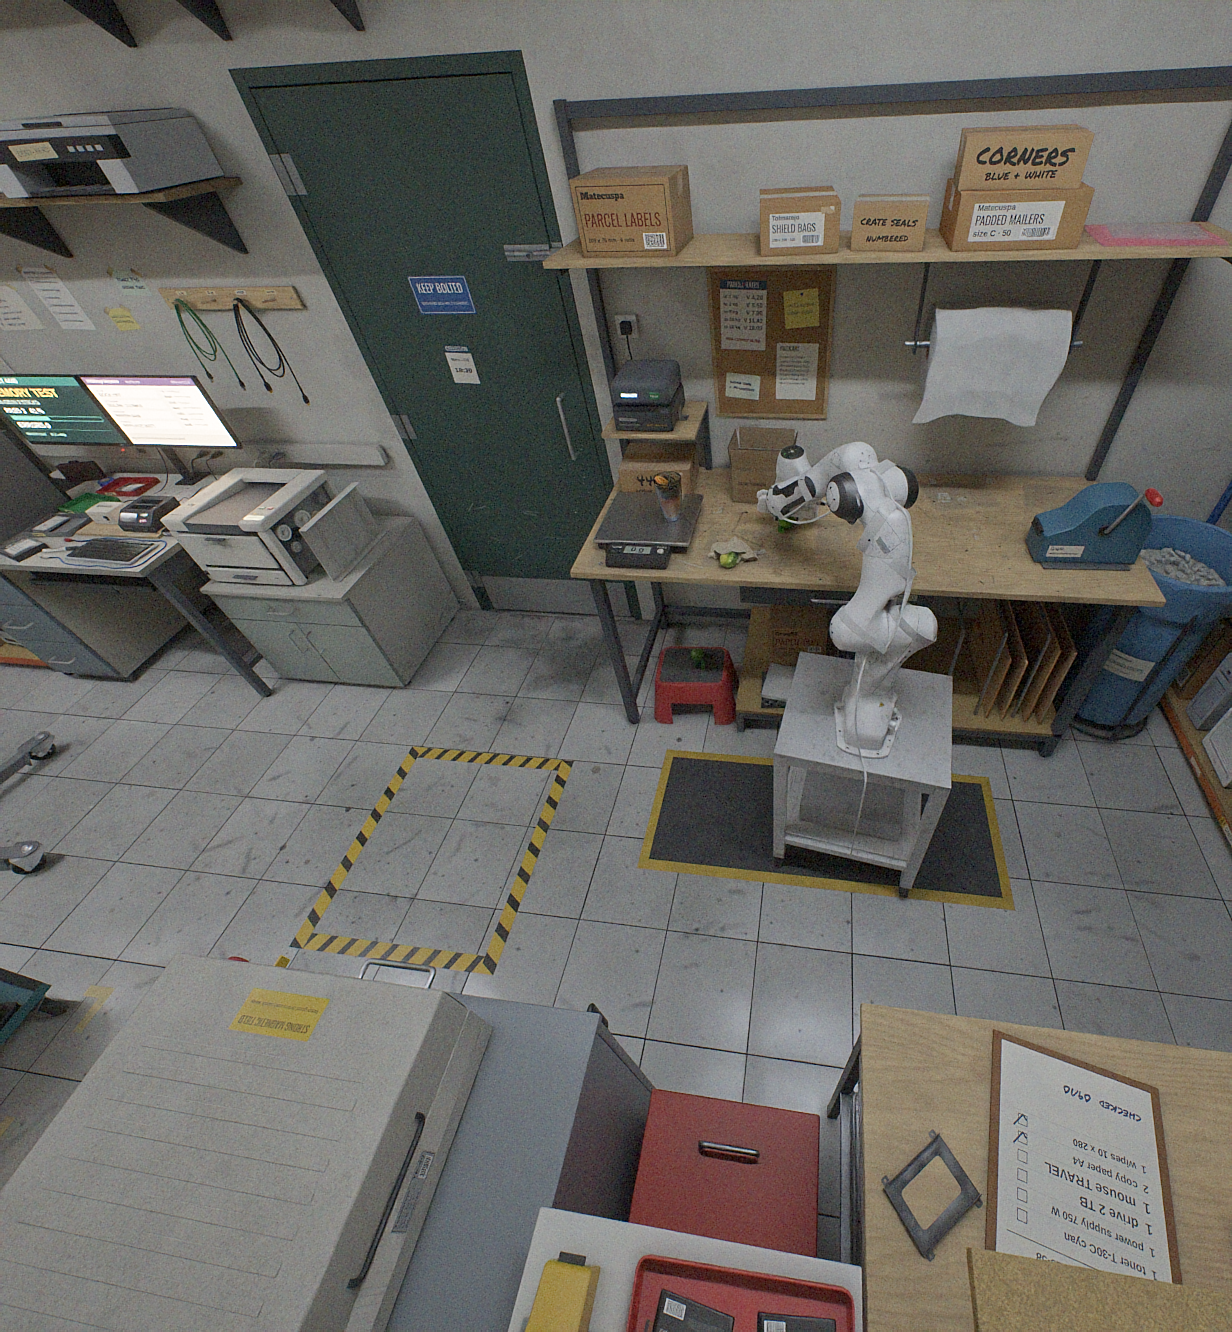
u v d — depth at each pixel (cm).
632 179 146.0
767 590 191.0
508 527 269.5
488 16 151.8
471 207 182.2
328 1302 64.3
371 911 201.5
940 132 156.2
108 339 229.7
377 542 254.8
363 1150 70.4
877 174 164.0
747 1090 162.3
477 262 192.9
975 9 140.1
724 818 219.7
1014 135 132.5
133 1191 68.7
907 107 153.6
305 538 221.9
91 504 253.0
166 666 291.5
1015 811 217.4
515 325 205.5
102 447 263.6
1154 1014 170.6
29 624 253.2
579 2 147.9
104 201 166.9
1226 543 199.9
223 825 227.7
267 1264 63.9
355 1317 68.6
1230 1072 85.9
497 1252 79.6
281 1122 72.5
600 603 204.3
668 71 154.7
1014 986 177.2
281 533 226.4
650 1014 176.3
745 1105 119.8
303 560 237.7
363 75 163.2
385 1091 74.4
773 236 149.3
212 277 207.7
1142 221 163.7
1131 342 184.8
